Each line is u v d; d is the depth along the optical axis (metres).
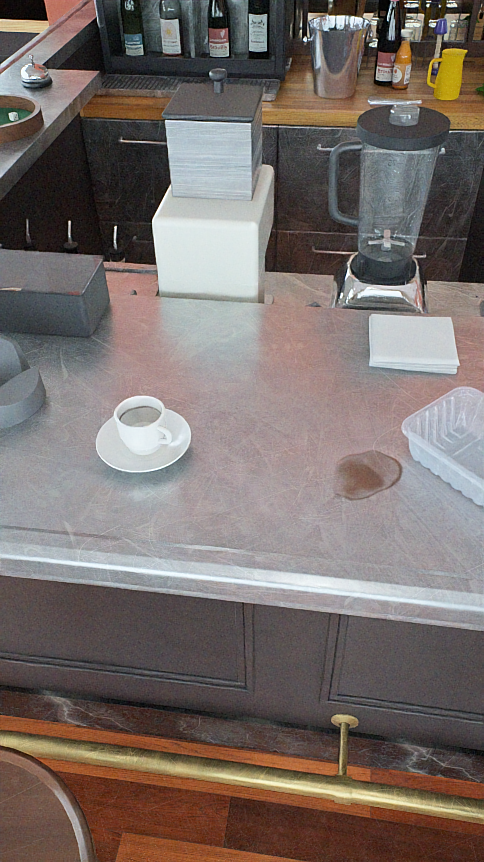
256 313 1.104
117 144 2.420
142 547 0.764
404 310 1.179
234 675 1.467
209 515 0.801
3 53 3.044
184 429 0.887
